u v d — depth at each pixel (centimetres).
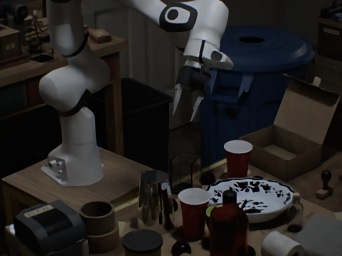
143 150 376.7
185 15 206.5
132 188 253.4
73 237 177.0
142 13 224.1
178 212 208.5
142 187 195.8
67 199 247.3
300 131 234.4
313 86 234.1
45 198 248.0
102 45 330.4
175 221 204.3
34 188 254.0
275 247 182.0
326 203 211.3
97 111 382.9
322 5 466.7
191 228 194.6
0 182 329.0
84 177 254.8
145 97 394.6
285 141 240.0
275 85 360.6
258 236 196.9
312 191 217.6
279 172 223.7
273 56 357.7
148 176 200.8
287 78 362.0
